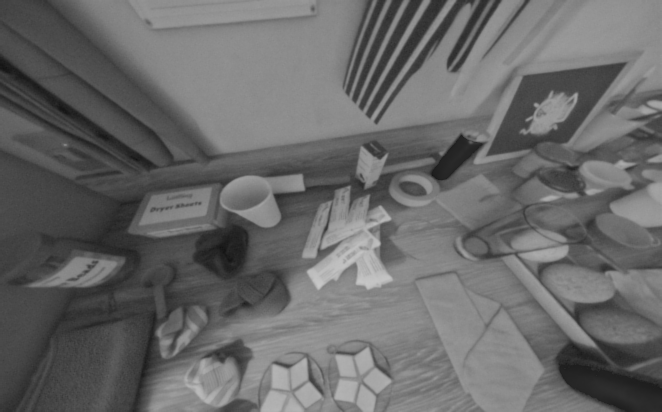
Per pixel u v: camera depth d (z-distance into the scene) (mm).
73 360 245
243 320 269
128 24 194
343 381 232
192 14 193
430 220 368
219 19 200
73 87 191
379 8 183
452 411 218
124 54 214
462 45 275
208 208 341
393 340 259
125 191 394
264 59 245
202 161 326
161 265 312
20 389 248
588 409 215
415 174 407
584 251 322
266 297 273
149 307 293
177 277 319
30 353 263
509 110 375
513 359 240
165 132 257
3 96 188
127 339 249
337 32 235
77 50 174
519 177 425
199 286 309
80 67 176
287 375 237
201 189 367
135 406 229
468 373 234
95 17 185
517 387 225
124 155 270
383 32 190
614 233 335
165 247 353
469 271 309
